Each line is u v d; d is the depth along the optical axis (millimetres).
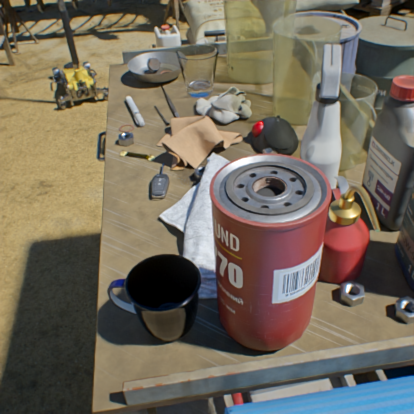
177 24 3646
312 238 456
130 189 849
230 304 529
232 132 990
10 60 3368
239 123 1018
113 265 703
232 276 493
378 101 2296
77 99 2860
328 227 621
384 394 484
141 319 559
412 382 506
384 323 603
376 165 718
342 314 617
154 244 735
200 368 564
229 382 531
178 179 867
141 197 829
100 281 680
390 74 2196
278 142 897
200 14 2702
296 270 472
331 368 546
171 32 2658
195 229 709
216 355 577
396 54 2132
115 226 772
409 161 646
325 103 643
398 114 654
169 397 533
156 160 919
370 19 2363
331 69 599
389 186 695
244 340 556
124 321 623
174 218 763
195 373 521
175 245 731
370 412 457
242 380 533
